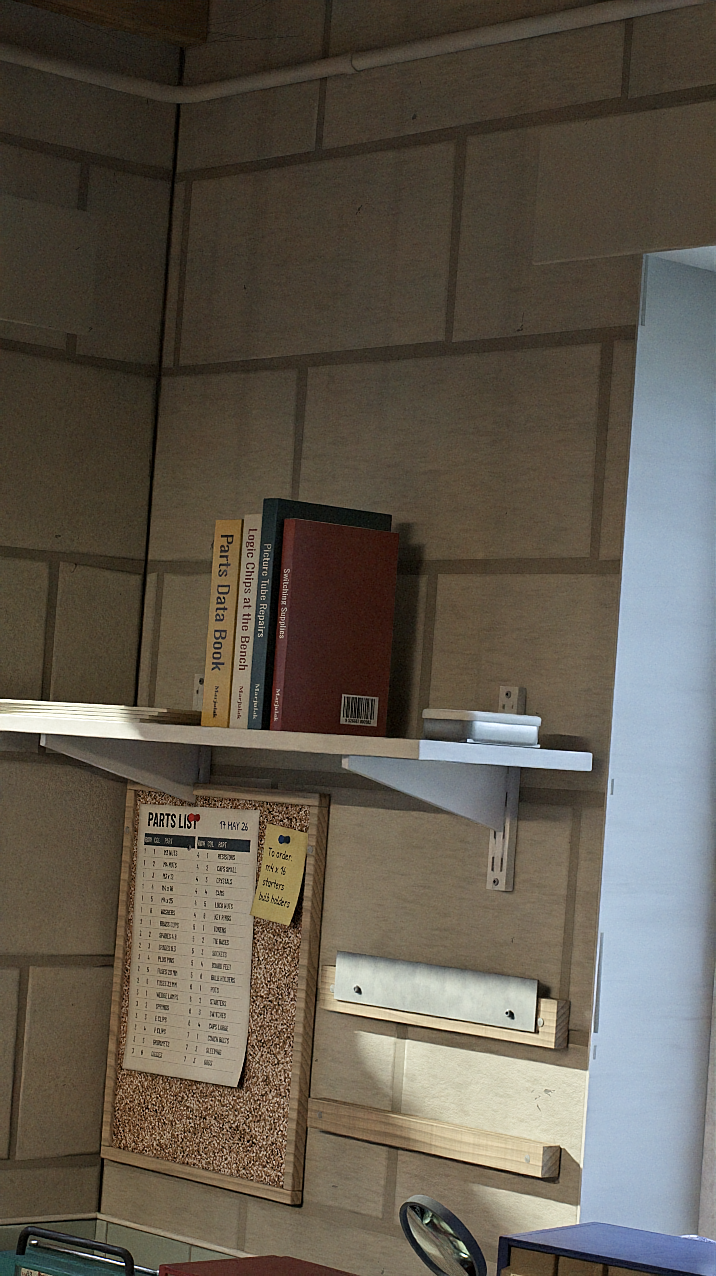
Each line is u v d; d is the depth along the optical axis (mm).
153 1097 3195
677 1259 2412
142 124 3286
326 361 3095
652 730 2780
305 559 2840
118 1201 3245
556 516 2820
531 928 2802
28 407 3185
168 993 3188
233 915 3115
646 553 2770
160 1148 3179
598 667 2763
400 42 3043
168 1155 3167
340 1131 2945
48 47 3196
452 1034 2871
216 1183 3095
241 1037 3090
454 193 2966
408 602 2968
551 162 2859
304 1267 2873
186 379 3270
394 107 3042
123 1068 3231
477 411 2914
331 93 3120
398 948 2939
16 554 3181
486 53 2944
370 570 2898
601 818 2744
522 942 2809
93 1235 3256
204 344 3251
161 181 3305
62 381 3215
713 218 2694
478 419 2912
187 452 3258
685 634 2809
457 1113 2858
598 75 2824
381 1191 2930
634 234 2768
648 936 2781
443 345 2960
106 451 3258
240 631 2872
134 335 3282
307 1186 3014
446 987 2851
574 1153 2737
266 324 3172
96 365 3249
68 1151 3239
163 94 3277
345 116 3100
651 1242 2491
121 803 3282
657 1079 2794
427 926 2910
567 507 2810
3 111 3157
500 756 2657
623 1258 2399
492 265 2913
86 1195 3260
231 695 2880
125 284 3273
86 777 3248
